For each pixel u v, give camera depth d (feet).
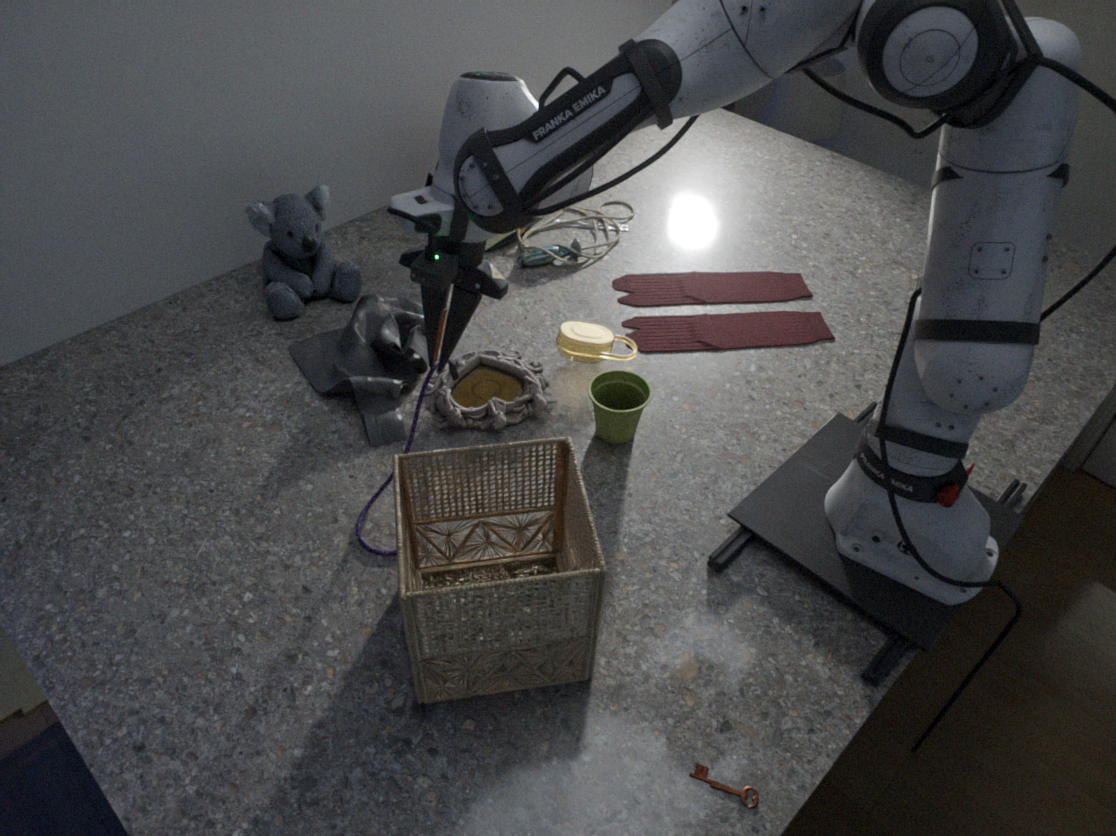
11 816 5.375
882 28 2.092
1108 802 5.655
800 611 3.383
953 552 3.262
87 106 3.987
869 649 3.264
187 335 4.568
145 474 3.816
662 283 5.061
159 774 2.827
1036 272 2.556
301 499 3.736
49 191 4.059
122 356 4.421
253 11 4.329
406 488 3.102
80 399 4.169
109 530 3.576
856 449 3.439
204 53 4.258
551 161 2.538
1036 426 4.238
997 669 6.370
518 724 2.996
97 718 2.964
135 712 2.985
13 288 4.170
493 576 3.450
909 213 5.802
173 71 4.192
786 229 5.592
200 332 4.591
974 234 2.520
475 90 2.836
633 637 3.271
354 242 5.310
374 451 3.967
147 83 4.132
